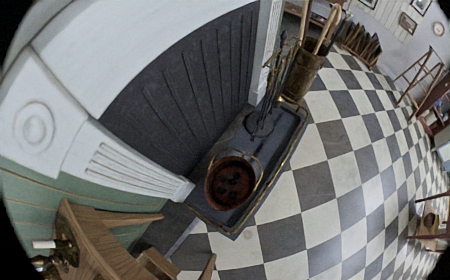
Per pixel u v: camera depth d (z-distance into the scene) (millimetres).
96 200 355
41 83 66
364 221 836
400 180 934
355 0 1087
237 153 1090
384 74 1589
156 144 526
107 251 218
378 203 881
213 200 780
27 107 50
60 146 133
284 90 1207
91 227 244
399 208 804
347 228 836
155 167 500
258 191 988
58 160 132
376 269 550
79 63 130
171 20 245
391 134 1157
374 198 908
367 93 1365
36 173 110
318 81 1375
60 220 157
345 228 839
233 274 745
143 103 383
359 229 813
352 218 866
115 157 306
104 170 279
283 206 949
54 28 51
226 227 858
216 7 315
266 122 1152
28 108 52
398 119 1246
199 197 969
